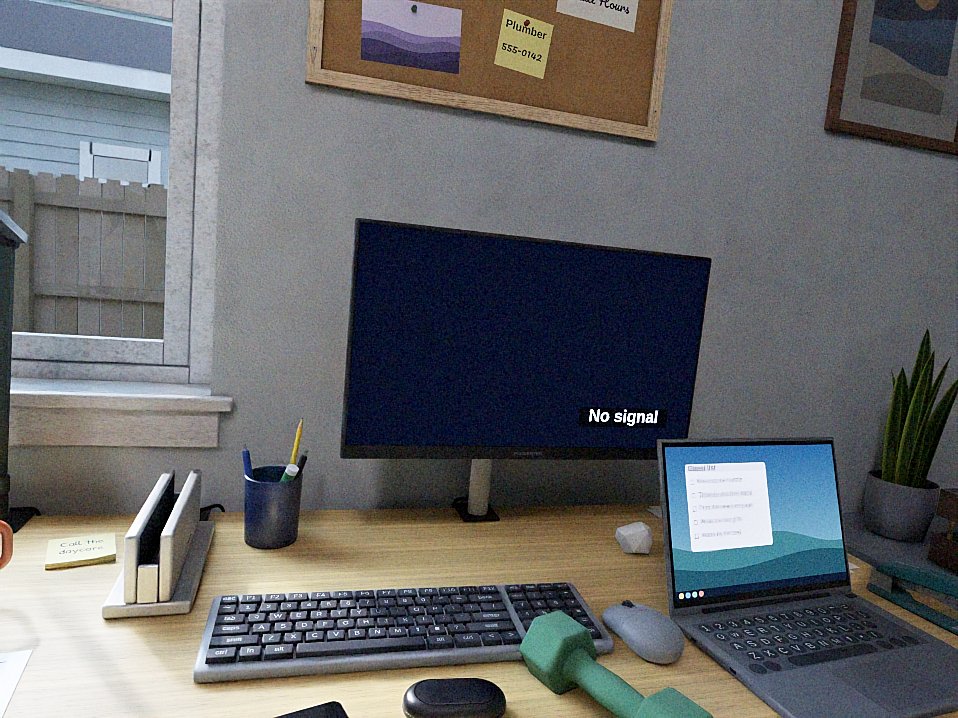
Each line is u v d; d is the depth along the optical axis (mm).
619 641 752
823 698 658
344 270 1068
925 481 1334
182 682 611
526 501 1227
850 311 1382
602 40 1126
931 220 1409
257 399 1058
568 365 945
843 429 1425
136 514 983
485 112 1085
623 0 1126
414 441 895
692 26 1181
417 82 1047
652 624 726
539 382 936
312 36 987
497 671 673
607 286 945
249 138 998
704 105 1212
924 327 1449
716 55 1204
